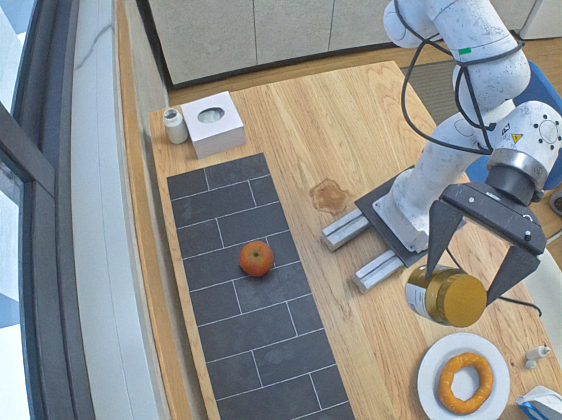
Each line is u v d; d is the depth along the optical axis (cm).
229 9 160.6
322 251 80.2
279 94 100.4
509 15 207.5
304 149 92.1
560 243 160.7
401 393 67.0
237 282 76.8
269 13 168.8
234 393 66.9
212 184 87.2
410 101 100.0
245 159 90.4
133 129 80.7
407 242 74.7
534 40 232.2
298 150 92.0
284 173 88.9
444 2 41.6
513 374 67.7
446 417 63.2
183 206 84.6
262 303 74.9
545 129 39.9
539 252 40.5
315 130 94.8
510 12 205.3
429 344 71.2
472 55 42.0
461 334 70.2
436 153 56.9
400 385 67.7
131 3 130.3
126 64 89.1
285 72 207.0
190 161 90.4
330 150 92.1
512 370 68.1
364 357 70.3
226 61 186.8
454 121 55.2
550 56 224.9
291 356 70.2
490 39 40.1
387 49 218.0
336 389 67.4
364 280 73.9
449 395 63.5
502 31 40.1
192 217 83.4
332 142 93.2
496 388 65.3
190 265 78.3
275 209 84.4
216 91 200.1
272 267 78.3
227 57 184.8
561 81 213.4
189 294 75.7
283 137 93.7
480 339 69.6
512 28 219.1
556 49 229.5
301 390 67.3
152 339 55.9
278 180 88.1
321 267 78.6
